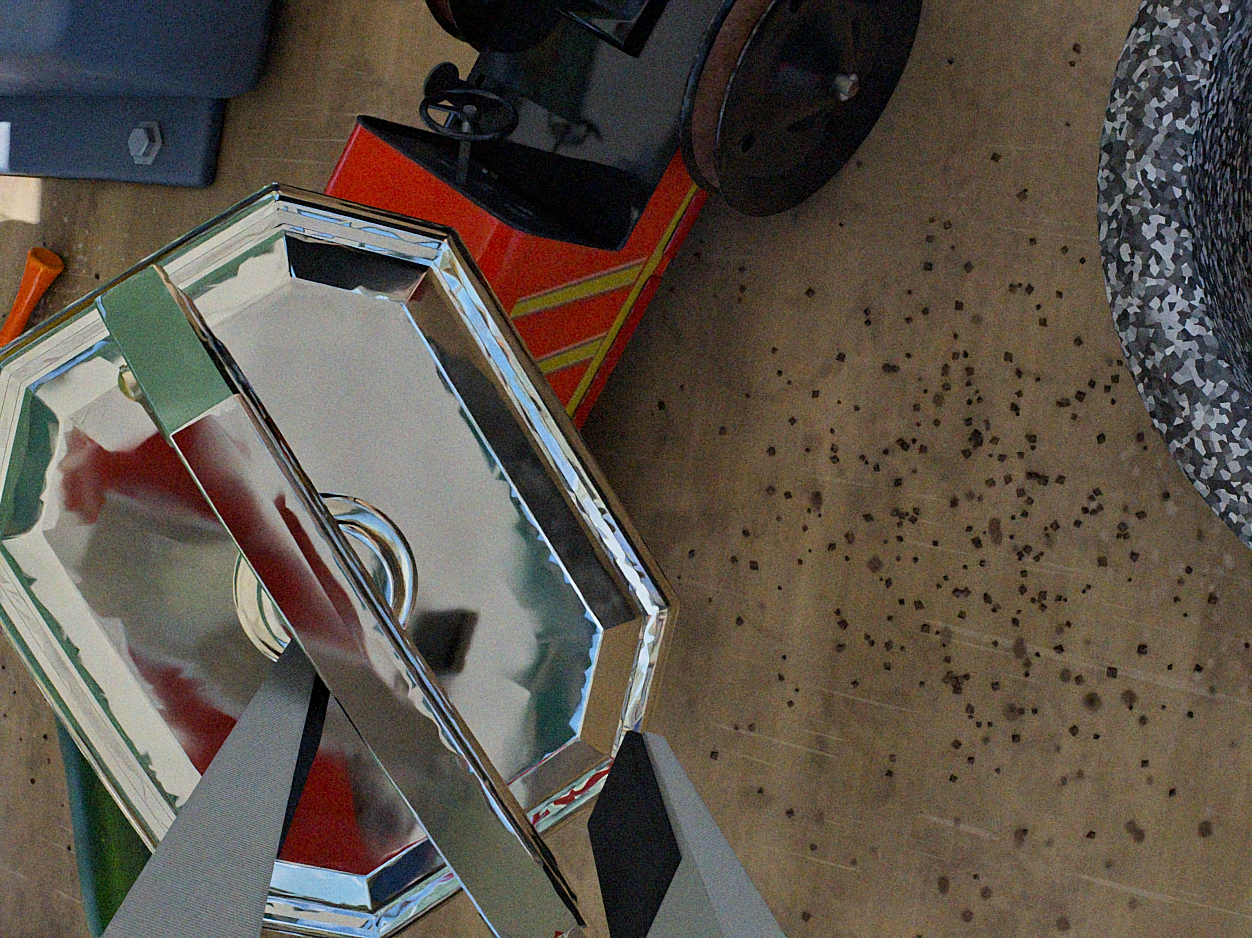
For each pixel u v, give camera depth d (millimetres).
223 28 389
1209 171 216
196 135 425
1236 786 286
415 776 142
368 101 401
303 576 139
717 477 347
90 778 398
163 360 142
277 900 228
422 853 230
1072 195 304
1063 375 305
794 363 337
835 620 332
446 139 331
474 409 230
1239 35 208
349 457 224
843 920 330
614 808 168
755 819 342
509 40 322
